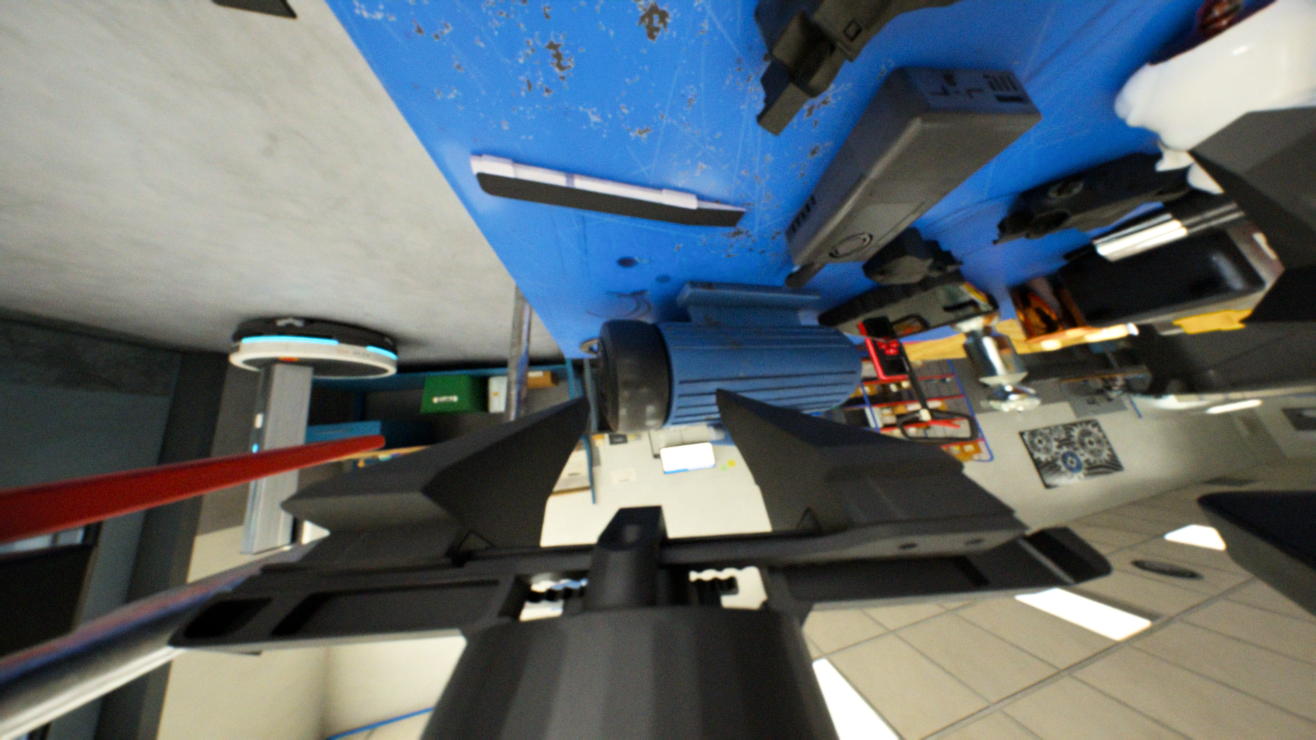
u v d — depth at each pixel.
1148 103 0.121
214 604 0.055
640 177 0.150
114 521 1.240
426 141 0.121
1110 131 0.154
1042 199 0.187
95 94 0.500
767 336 0.283
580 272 0.229
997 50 0.112
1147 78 0.119
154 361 1.412
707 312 0.291
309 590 0.056
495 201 0.154
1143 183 0.167
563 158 0.135
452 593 0.058
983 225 0.228
